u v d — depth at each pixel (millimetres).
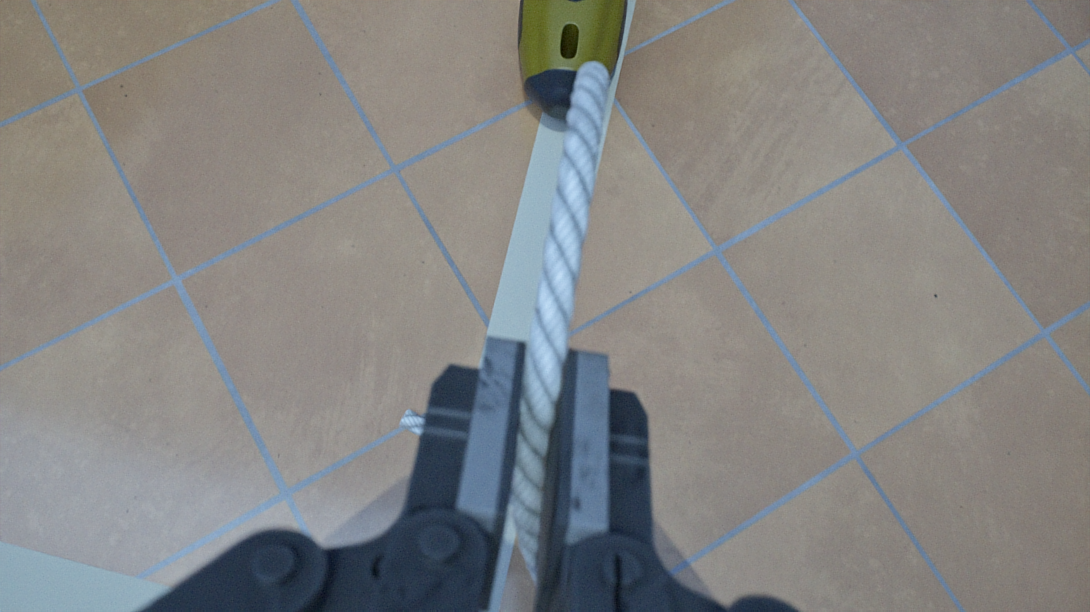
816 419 308
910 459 305
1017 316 322
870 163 337
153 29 339
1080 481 306
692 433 304
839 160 337
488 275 317
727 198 330
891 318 320
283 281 313
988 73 351
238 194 321
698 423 305
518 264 318
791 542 295
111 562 283
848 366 314
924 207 333
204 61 336
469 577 109
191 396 300
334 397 302
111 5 341
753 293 320
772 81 345
